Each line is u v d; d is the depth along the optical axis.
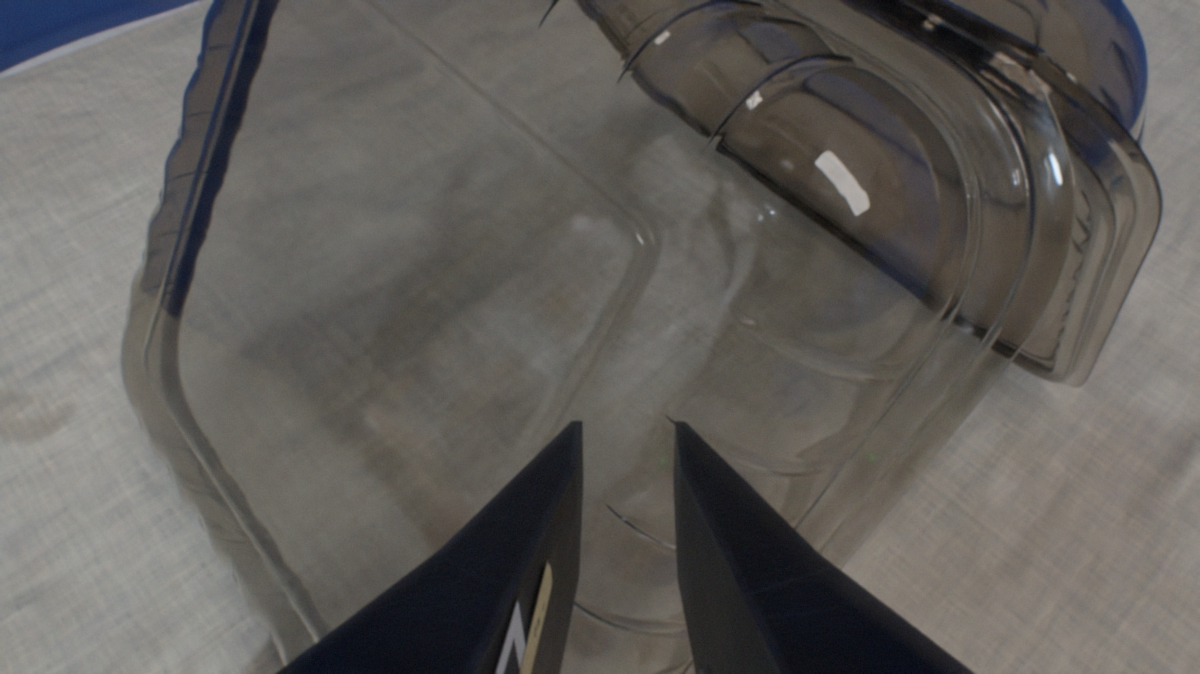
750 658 0.080
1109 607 0.275
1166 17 0.492
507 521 0.096
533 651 0.091
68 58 0.444
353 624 0.078
